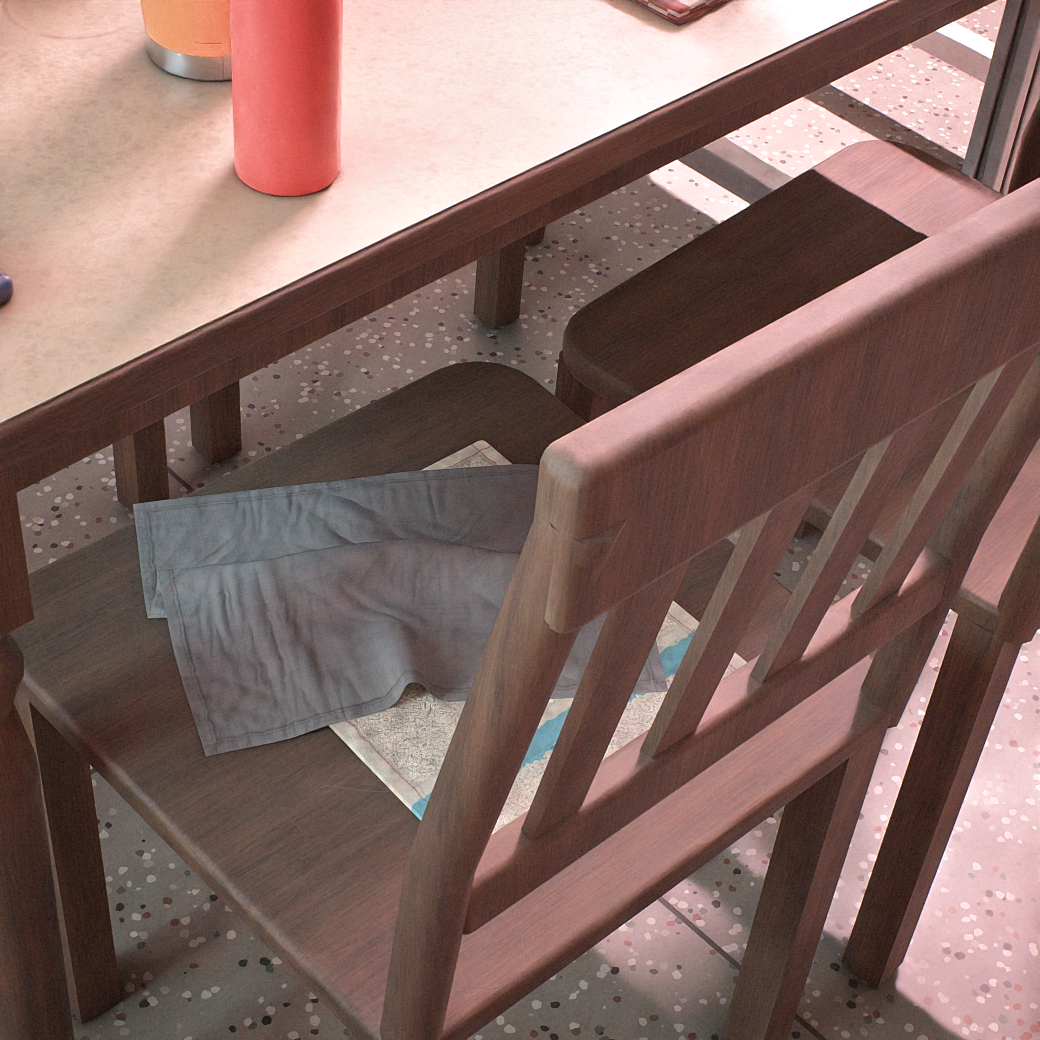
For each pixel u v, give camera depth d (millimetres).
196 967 1521
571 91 1086
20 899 1134
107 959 1445
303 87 948
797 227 1548
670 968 1553
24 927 1154
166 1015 1488
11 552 958
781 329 729
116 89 1054
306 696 1150
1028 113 1865
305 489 1284
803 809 1276
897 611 1064
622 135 1064
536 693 754
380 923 1045
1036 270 817
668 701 927
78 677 1154
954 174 1622
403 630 1180
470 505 1279
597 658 805
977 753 1374
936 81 2592
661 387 700
